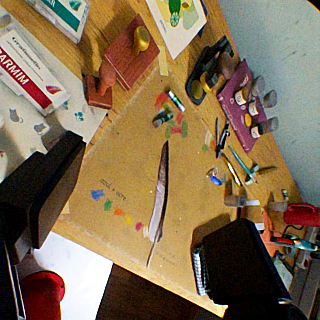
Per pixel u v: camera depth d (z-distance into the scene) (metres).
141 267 0.354
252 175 0.519
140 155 0.331
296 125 0.545
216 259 0.089
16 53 0.215
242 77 0.451
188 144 0.394
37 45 0.237
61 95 0.242
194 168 0.410
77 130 0.269
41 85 0.229
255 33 0.424
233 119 0.451
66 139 0.054
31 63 0.223
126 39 0.272
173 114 0.348
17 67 0.216
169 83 0.352
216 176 0.455
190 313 1.566
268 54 0.443
